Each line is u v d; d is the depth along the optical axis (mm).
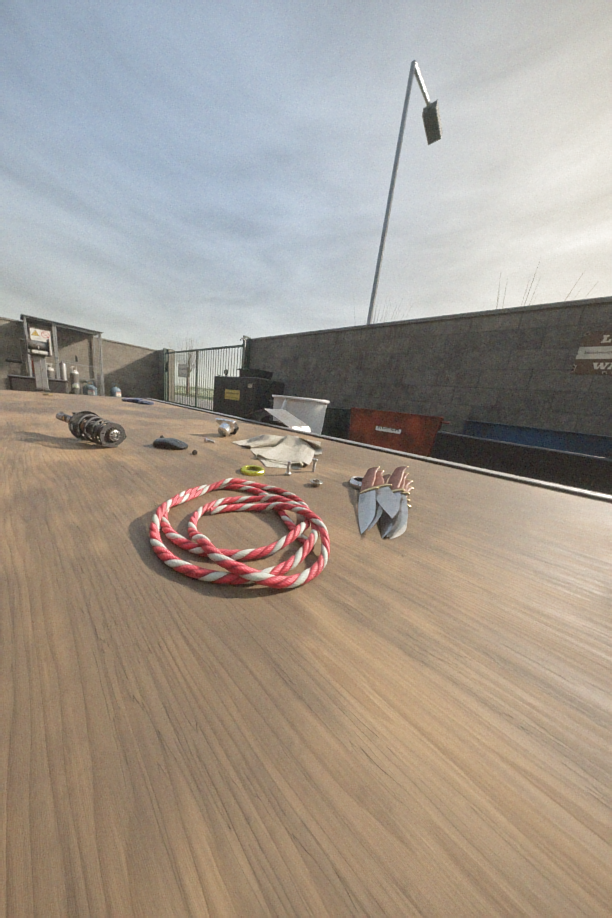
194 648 162
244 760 114
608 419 2241
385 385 3547
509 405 2683
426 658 172
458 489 587
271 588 221
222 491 424
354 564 267
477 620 210
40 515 291
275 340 4888
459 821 103
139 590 202
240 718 129
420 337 3193
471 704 147
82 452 552
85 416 620
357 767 116
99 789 100
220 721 127
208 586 215
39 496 335
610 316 2179
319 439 1137
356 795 107
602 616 229
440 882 88
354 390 3871
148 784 103
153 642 162
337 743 123
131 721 123
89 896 78
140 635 166
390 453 964
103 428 582
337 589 228
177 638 167
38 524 273
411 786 111
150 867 85
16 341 6084
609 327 2188
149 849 88
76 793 99
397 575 257
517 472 1080
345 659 166
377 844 95
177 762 111
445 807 106
